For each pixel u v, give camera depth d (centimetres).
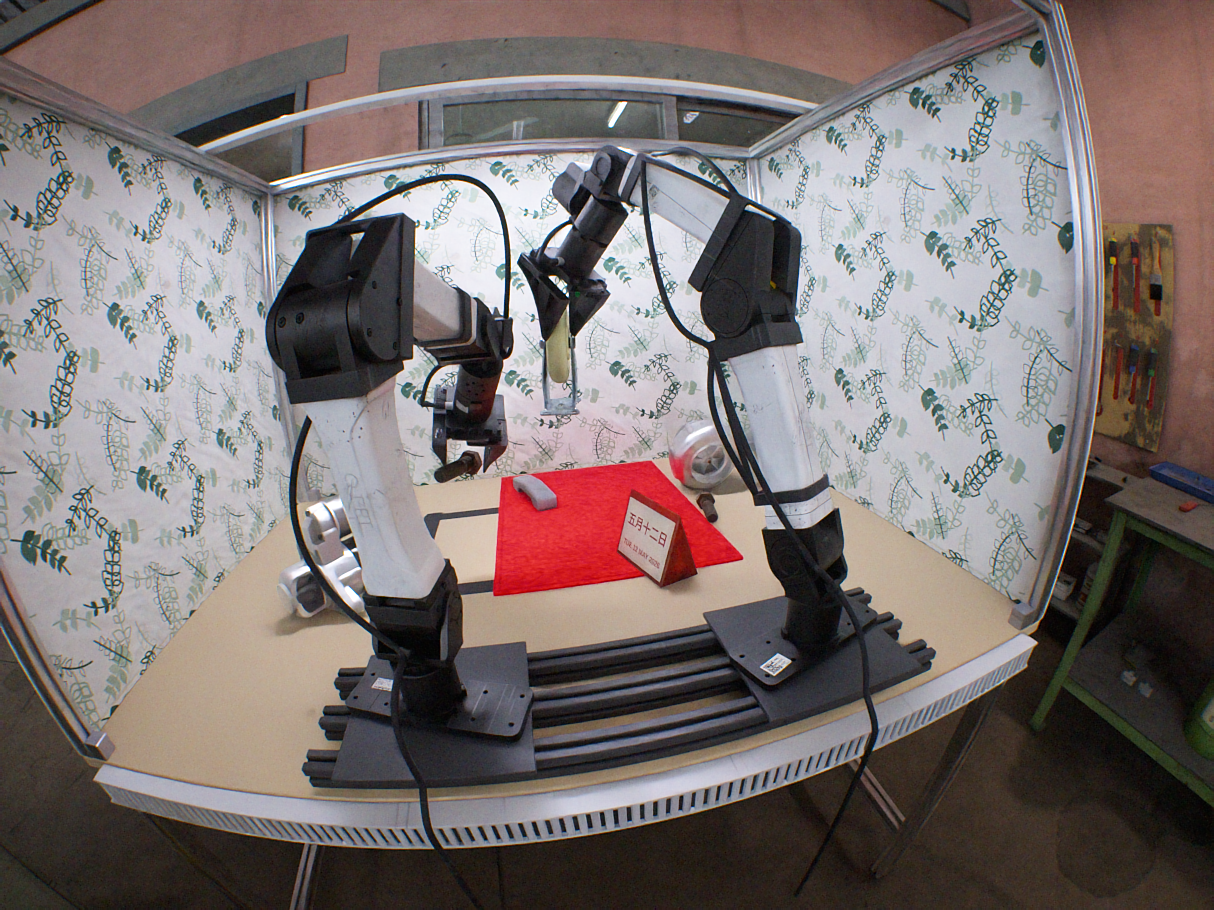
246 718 42.7
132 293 48.8
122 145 37.3
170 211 55.0
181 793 29.8
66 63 53.0
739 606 59.1
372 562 36.9
